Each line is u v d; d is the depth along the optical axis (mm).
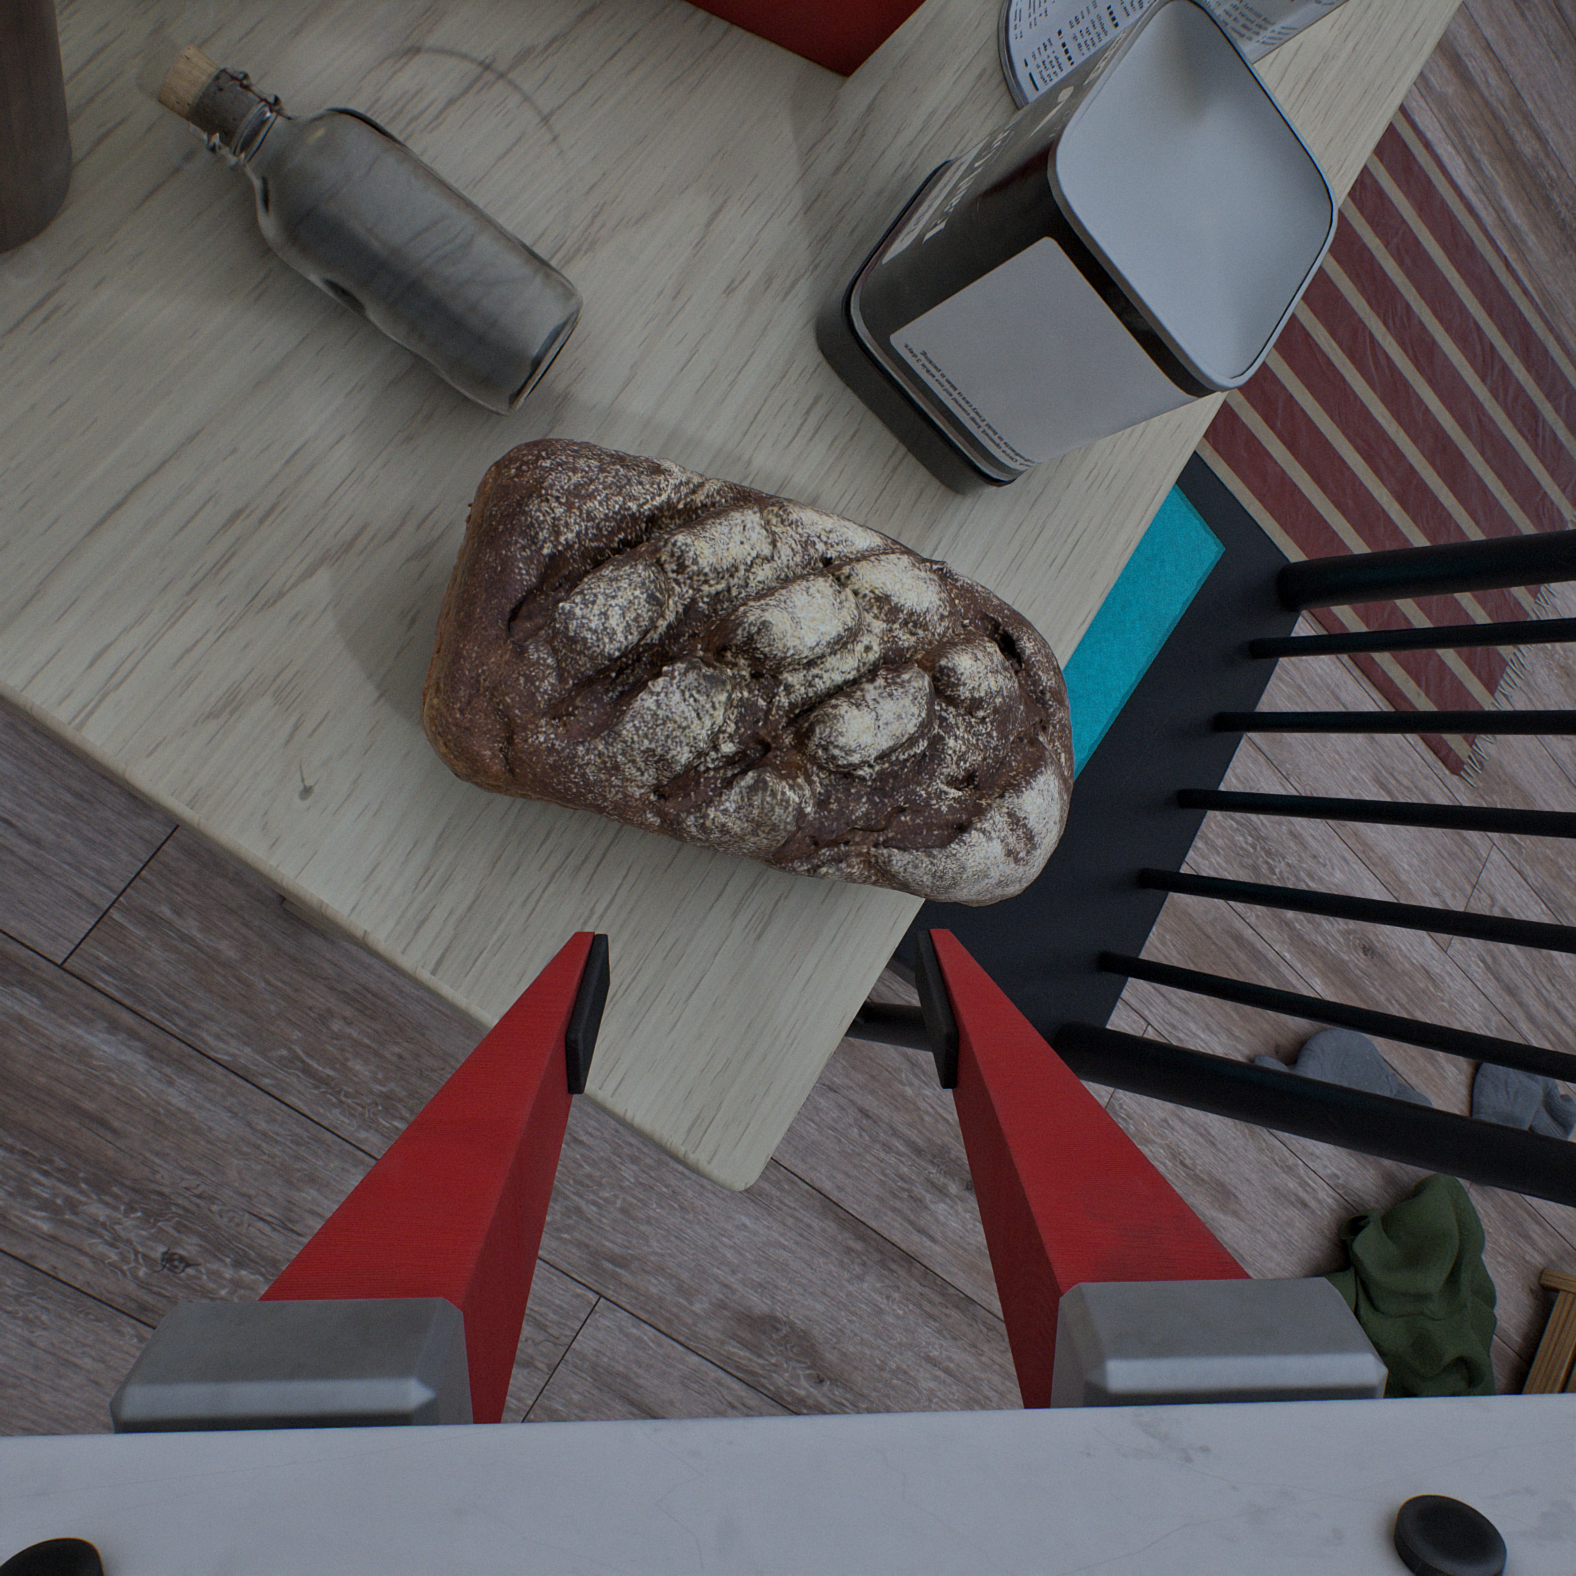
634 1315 1154
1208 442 1522
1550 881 1843
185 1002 983
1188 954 1494
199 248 324
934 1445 87
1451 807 731
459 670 275
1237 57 343
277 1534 79
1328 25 534
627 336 379
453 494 353
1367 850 1651
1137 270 323
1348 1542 80
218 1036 993
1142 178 325
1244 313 342
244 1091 1001
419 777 347
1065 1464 85
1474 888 1757
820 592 293
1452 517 1744
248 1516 81
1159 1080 745
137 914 968
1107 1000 837
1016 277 341
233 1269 994
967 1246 1332
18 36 236
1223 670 895
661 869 381
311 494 335
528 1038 160
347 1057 1039
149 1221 967
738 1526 80
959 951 190
